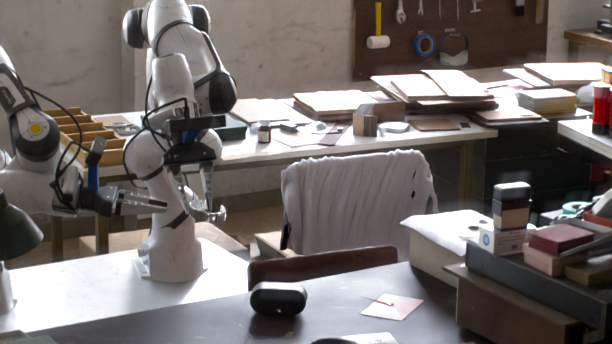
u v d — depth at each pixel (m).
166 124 3.031
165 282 3.713
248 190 6.717
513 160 5.237
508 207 3.033
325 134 4.954
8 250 2.710
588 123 5.181
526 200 3.050
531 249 2.961
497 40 7.246
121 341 3.093
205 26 3.560
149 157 3.620
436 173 5.518
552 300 2.897
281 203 6.822
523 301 2.946
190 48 3.355
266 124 4.801
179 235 3.698
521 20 7.299
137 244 5.020
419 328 3.190
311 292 3.413
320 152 4.787
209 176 3.133
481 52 7.210
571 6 7.496
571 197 5.389
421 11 6.905
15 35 5.940
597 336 2.919
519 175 5.264
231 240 5.078
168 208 3.676
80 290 3.643
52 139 2.998
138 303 3.558
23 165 3.061
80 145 3.015
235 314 3.264
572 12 7.509
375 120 4.913
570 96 5.335
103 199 3.021
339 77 6.835
